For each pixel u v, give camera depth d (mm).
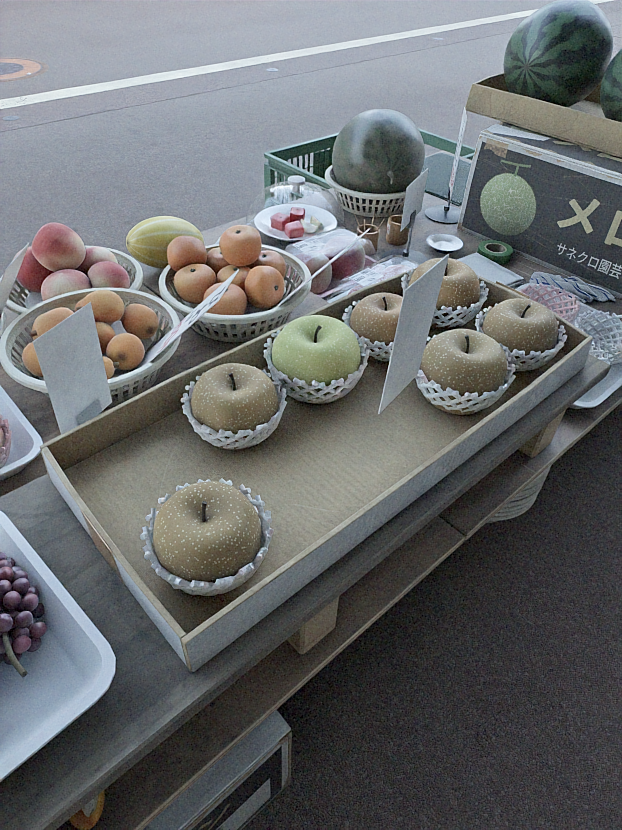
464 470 557
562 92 1032
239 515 425
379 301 650
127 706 393
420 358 532
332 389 573
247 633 433
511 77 1061
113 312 717
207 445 560
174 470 534
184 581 412
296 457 551
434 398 588
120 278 853
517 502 1007
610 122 947
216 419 518
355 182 1156
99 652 391
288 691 510
